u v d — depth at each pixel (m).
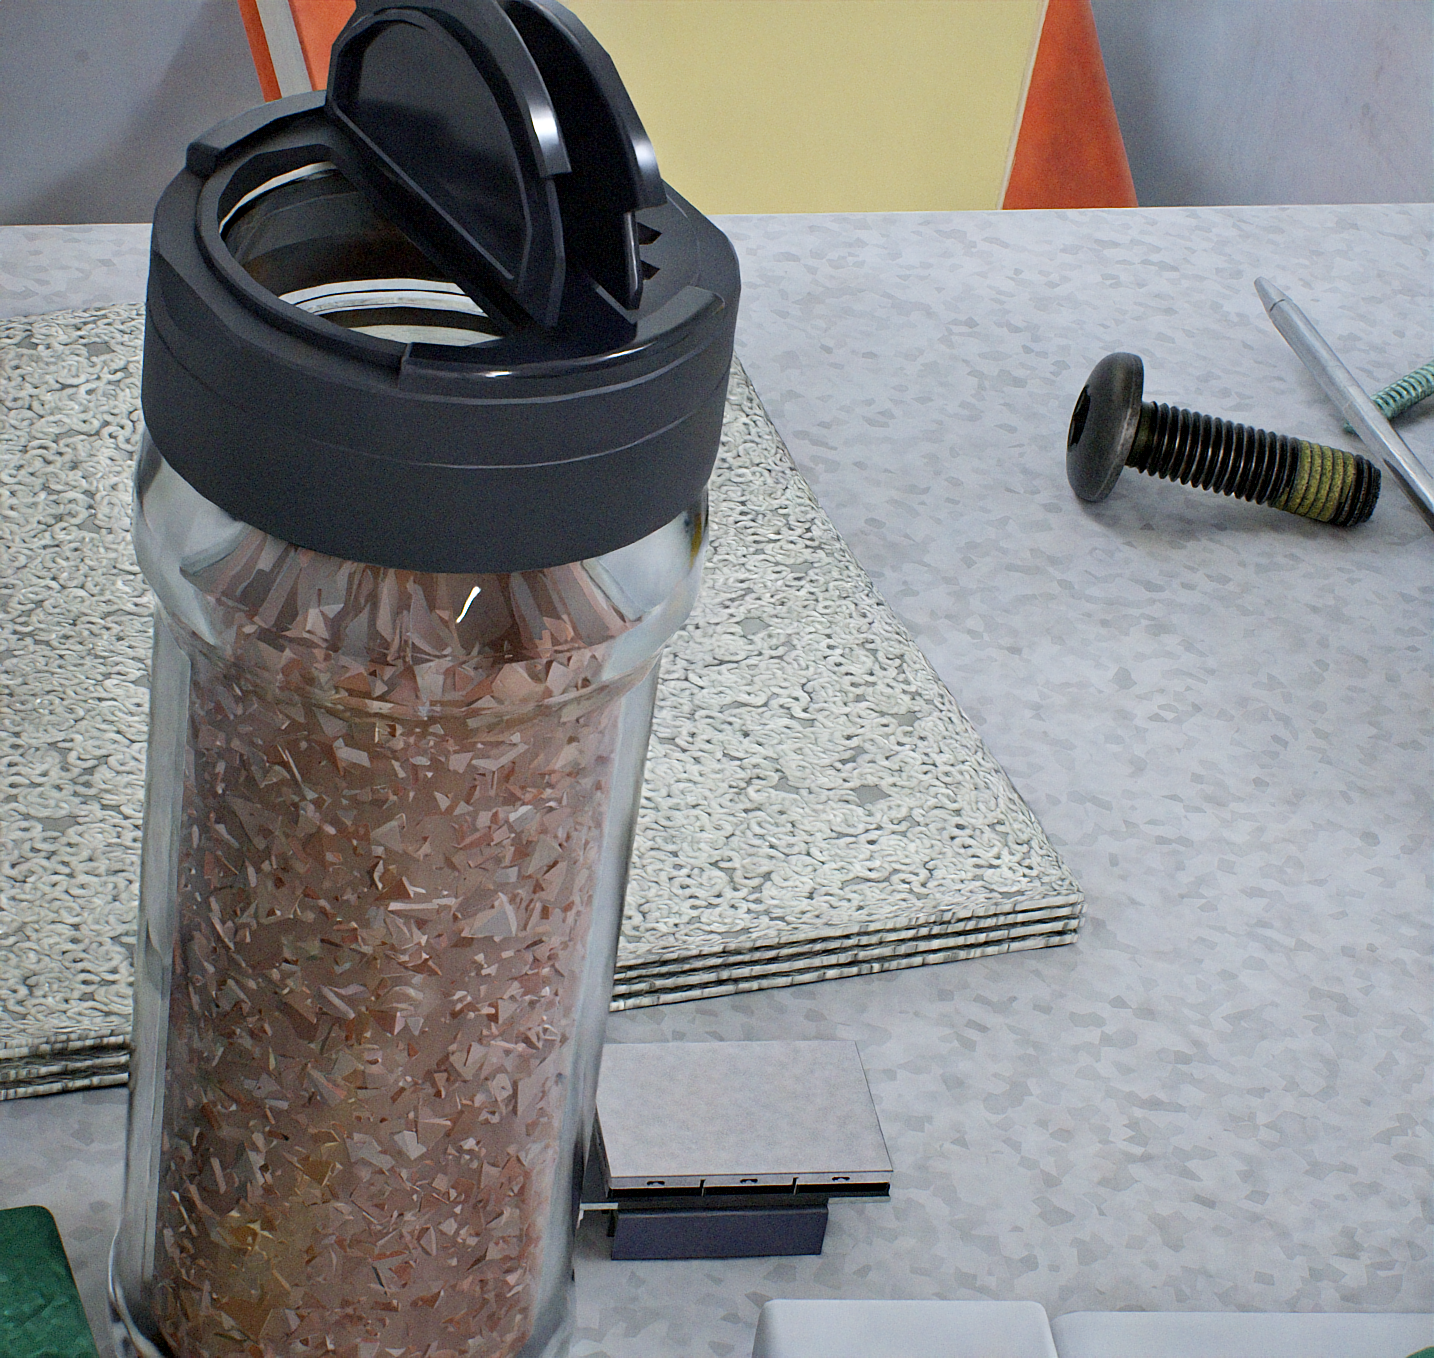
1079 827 0.447
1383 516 0.511
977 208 1.084
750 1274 0.380
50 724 0.426
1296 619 0.488
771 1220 0.379
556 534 0.286
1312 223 0.577
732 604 0.463
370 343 0.279
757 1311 0.376
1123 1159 0.401
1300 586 0.495
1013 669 0.471
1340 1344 0.356
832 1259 0.383
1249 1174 0.401
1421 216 0.584
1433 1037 0.423
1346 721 0.471
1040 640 0.477
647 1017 0.409
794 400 0.516
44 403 0.472
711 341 0.288
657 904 0.413
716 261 0.298
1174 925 0.434
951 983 0.420
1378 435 0.508
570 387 0.279
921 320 0.538
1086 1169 0.399
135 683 0.435
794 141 1.048
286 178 0.305
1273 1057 0.417
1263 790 0.457
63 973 0.391
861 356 0.528
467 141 0.285
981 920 0.421
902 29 1.071
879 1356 0.347
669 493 0.292
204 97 1.168
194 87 1.165
